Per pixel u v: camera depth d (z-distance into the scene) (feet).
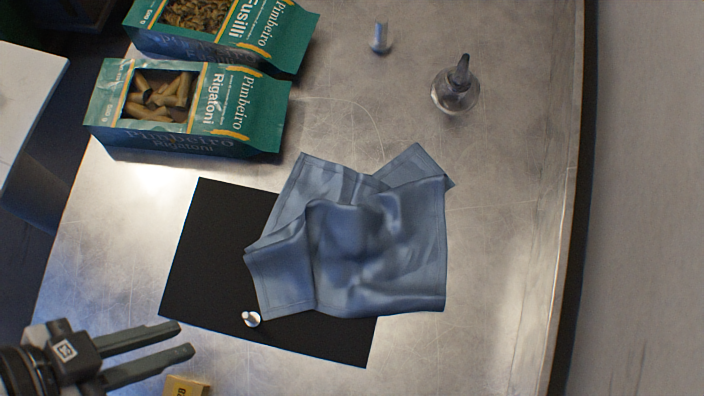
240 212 2.014
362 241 1.889
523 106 2.146
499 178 2.054
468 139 2.104
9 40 4.505
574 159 1.724
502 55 2.219
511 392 1.753
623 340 1.295
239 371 1.851
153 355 1.439
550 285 1.628
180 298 1.919
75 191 2.058
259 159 2.087
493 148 2.092
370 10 2.290
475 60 2.211
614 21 1.817
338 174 2.042
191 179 2.066
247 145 2.020
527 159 2.077
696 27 1.144
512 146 2.094
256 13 2.065
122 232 2.006
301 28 2.146
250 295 1.922
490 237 1.986
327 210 1.907
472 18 2.276
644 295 1.239
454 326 1.891
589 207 1.802
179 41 2.096
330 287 1.924
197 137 1.942
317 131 2.119
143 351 1.871
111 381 1.292
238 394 1.827
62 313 1.910
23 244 4.864
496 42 2.239
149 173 2.076
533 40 2.243
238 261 1.959
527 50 2.227
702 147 1.071
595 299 1.565
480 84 2.177
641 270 1.290
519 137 2.105
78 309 1.916
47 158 5.137
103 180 2.071
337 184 2.033
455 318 1.900
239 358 1.865
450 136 2.108
